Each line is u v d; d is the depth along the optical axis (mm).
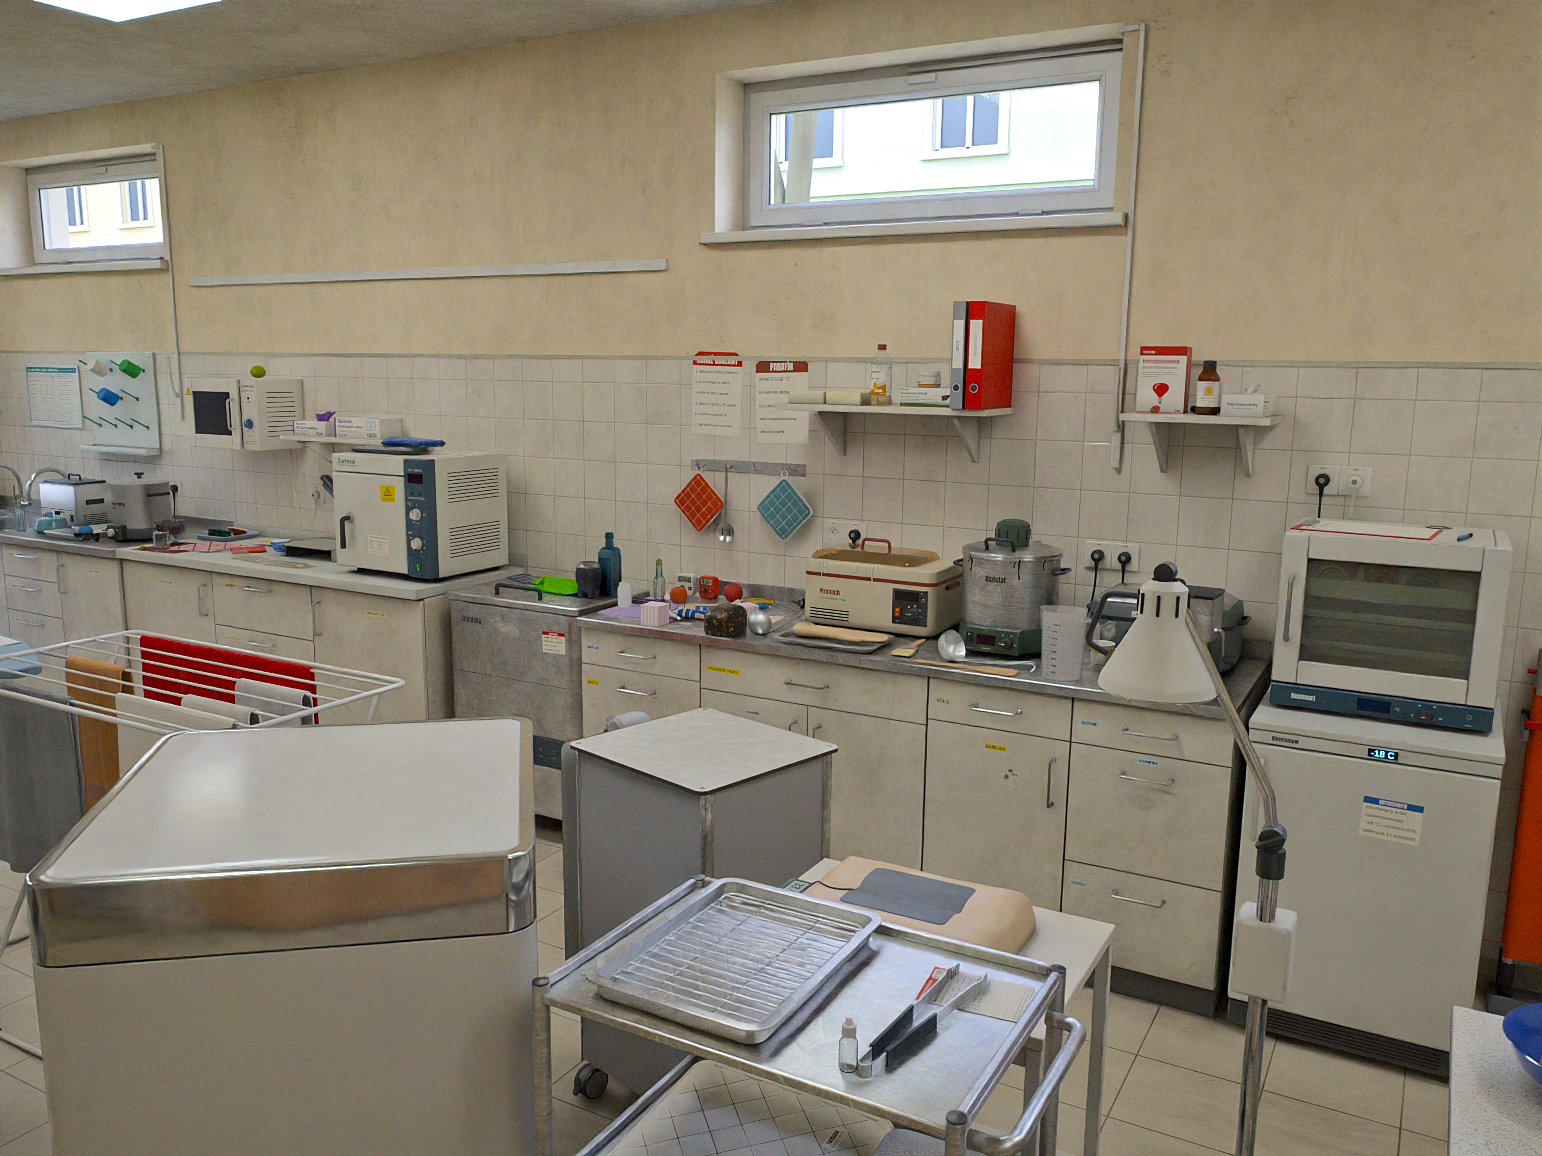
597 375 4661
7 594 5809
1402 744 2897
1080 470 3800
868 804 3669
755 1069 1553
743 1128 1885
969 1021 1660
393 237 5072
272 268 5458
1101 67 3752
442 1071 1860
